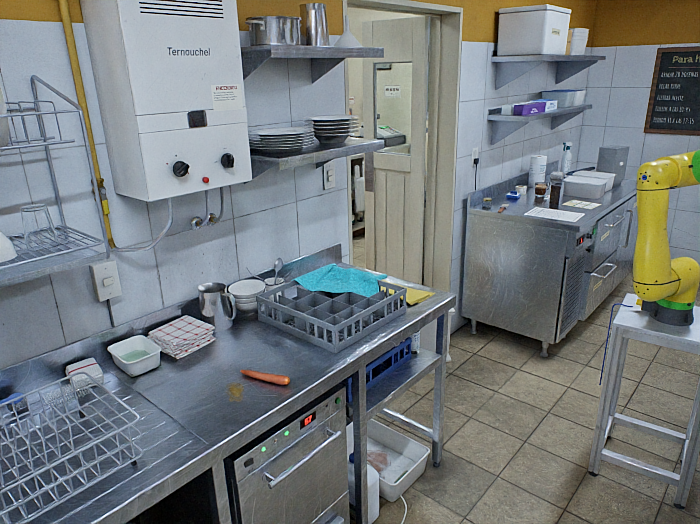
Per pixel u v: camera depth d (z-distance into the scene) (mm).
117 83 1411
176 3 1411
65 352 1582
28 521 1063
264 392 1502
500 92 3405
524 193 3608
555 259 3028
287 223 2194
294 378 1567
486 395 2927
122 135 1473
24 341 1499
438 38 2972
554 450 2498
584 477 2331
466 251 3409
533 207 3278
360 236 5765
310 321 1736
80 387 1487
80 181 1525
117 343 1672
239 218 1996
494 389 2980
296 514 1681
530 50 3072
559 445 2530
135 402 1476
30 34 1353
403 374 2062
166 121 1460
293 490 1642
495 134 3417
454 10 2808
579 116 4645
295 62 2045
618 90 4470
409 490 2281
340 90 2269
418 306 2022
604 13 4385
